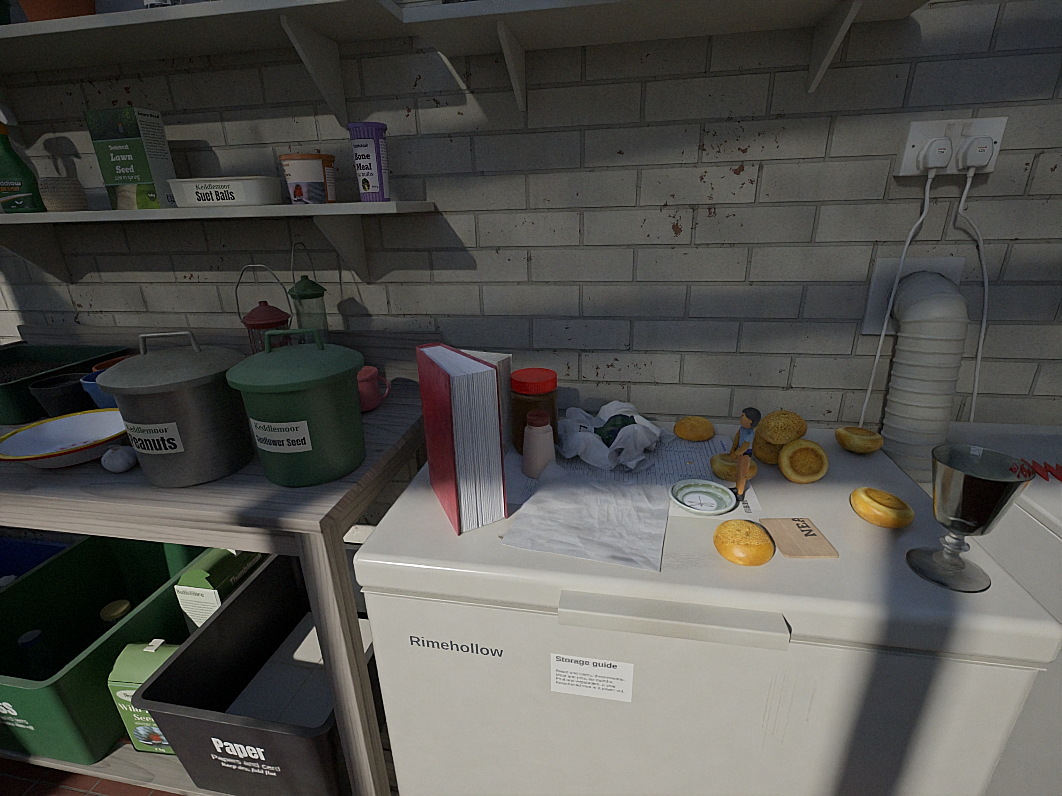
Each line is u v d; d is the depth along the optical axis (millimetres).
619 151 1000
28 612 1340
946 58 861
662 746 716
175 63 1093
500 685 731
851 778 675
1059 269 938
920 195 937
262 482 826
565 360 1172
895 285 953
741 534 654
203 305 1293
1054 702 713
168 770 1147
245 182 1016
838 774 676
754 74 917
